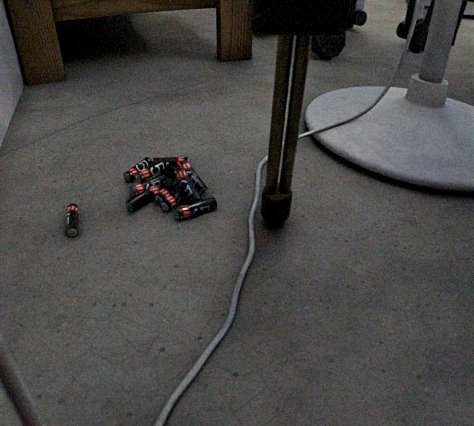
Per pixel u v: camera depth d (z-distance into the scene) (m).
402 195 0.498
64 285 0.362
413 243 0.420
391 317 0.337
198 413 0.266
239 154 0.580
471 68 1.067
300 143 0.613
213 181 0.518
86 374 0.287
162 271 0.382
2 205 0.468
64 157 0.571
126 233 0.428
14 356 0.295
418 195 0.499
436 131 0.563
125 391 0.277
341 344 0.315
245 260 0.391
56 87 0.847
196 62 0.996
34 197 0.483
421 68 0.588
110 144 0.605
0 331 0.315
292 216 0.458
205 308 0.345
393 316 0.338
